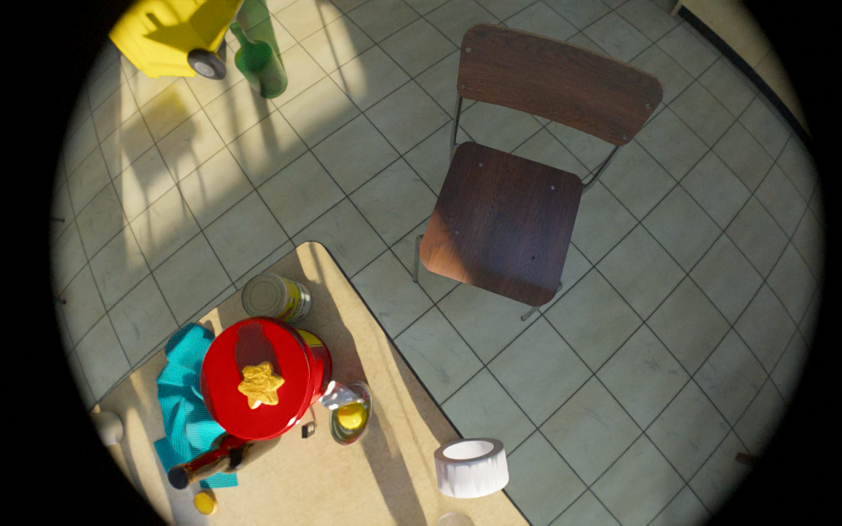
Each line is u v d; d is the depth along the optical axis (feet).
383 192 4.768
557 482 3.793
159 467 1.713
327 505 1.687
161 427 1.778
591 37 5.494
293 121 5.087
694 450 3.831
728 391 4.008
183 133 5.078
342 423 1.745
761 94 5.253
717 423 3.906
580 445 3.901
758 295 4.331
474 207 3.135
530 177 3.210
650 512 3.650
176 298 4.395
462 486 1.420
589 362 4.156
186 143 5.027
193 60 4.805
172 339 1.909
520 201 3.148
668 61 5.381
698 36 5.567
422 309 4.345
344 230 4.627
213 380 1.416
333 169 4.867
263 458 1.748
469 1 5.710
